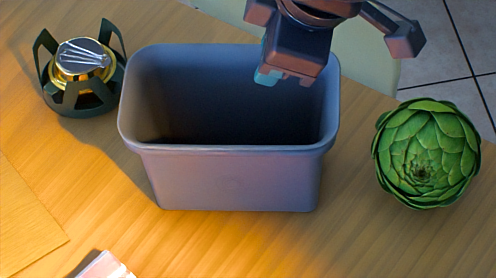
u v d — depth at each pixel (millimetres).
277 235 1241
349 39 1515
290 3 951
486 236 1227
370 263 1215
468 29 2407
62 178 1302
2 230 1262
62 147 1328
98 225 1261
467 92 2307
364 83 1538
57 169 1309
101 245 1246
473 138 1194
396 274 1205
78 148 1326
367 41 1494
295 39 972
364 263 1215
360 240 1232
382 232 1237
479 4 2448
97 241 1249
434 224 1239
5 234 1259
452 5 2450
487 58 2357
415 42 976
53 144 1331
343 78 1367
